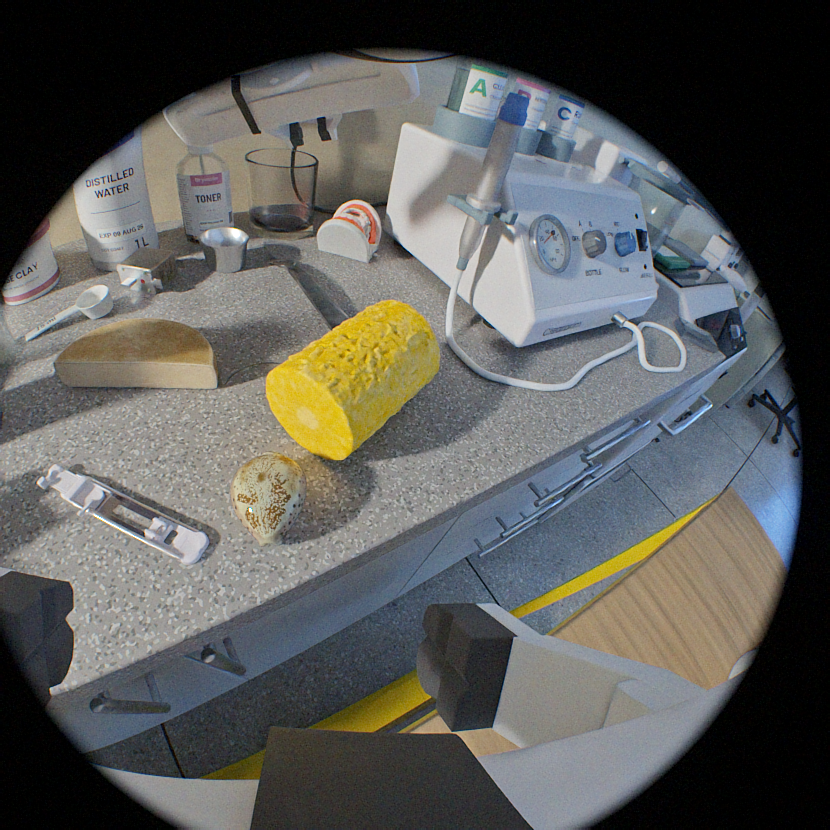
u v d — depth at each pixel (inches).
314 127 19.67
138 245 15.37
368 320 10.96
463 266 15.29
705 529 15.57
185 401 12.04
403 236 19.81
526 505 34.41
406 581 31.68
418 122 22.27
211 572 9.11
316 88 8.78
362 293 17.63
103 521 9.13
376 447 12.34
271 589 9.16
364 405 9.85
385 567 21.78
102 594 8.25
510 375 15.93
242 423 11.94
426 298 18.39
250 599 8.92
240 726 33.46
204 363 11.71
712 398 71.85
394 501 11.26
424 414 13.63
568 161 18.44
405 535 11.20
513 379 15.30
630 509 58.32
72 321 13.37
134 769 28.93
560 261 15.31
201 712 33.46
